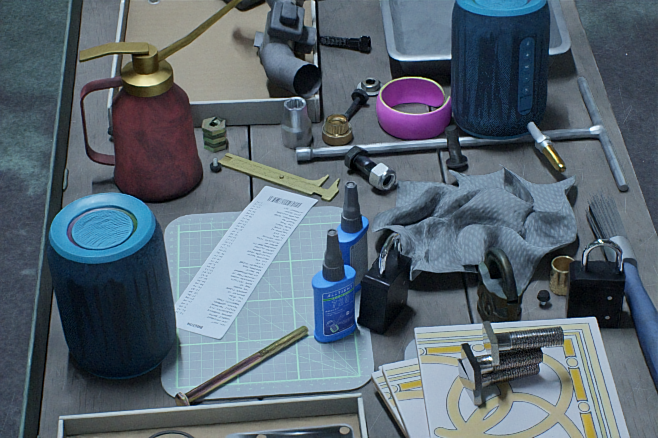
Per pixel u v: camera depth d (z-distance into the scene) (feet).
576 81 5.375
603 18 9.023
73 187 4.990
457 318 4.482
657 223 7.605
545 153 4.961
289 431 4.139
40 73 8.726
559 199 4.853
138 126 4.762
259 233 4.777
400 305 4.480
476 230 4.617
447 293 4.564
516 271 4.600
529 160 5.040
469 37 4.903
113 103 4.832
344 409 4.179
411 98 5.293
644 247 4.699
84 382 4.320
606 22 8.990
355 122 5.223
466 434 3.978
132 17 5.729
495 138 5.048
